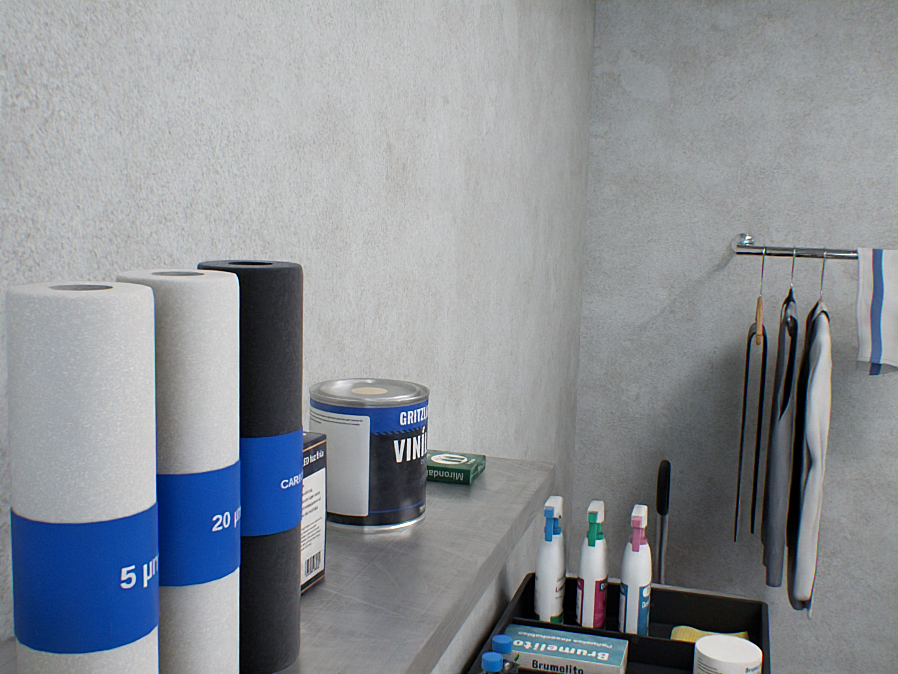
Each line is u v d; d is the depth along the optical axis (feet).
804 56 9.222
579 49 8.935
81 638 1.554
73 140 2.404
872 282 8.319
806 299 9.485
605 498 10.232
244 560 2.096
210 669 1.874
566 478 9.858
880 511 9.553
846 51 9.125
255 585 2.107
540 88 7.463
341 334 4.089
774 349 9.618
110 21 2.509
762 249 8.522
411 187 4.802
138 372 1.559
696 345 9.803
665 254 9.770
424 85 4.885
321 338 3.898
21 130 2.232
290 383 2.095
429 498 3.381
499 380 6.830
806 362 8.995
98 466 1.529
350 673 2.165
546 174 7.896
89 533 1.536
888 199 9.190
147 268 2.736
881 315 8.316
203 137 2.967
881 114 9.116
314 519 2.576
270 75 3.346
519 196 7.035
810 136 9.295
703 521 10.002
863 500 9.581
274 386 2.065
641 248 9.822
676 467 10.004
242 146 3.196
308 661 2.213
